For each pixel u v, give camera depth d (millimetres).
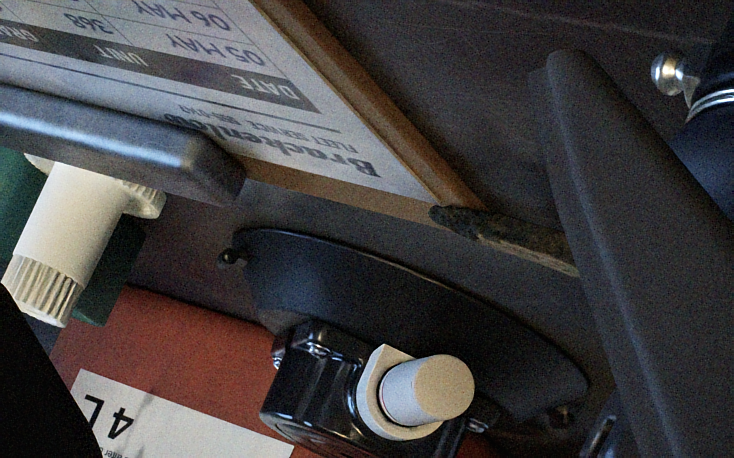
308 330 499
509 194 388
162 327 666
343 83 351
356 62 347
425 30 318
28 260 504
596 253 68
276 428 530
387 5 315
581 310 453
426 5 307
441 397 455
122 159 434
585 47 295
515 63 315
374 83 354
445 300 480
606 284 66
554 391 511
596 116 76
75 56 409
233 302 640
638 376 60
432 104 354
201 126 420
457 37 315
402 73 344
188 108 410
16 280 502
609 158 73
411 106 360
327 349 496
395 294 483
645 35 281
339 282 489
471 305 480
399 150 377
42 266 502
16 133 456
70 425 92
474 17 303
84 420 94
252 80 371
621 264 66
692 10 265
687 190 68
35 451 86
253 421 631
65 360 683
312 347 497
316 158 405
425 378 455
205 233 551
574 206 72
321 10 330
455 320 483
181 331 661
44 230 504
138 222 578
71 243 503
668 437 56
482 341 487
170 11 351
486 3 296
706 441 55
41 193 513
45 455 87
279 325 531
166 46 373
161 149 425
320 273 491
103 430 657
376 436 494
